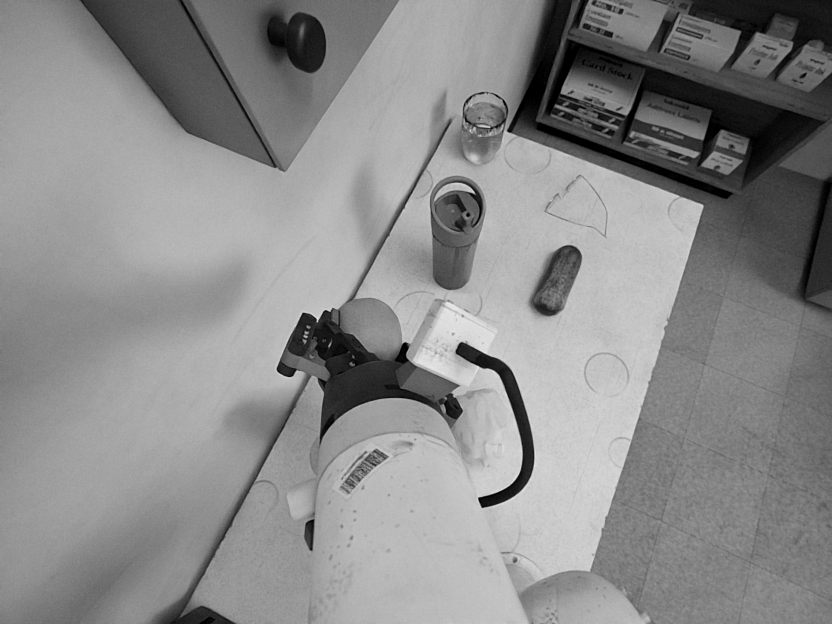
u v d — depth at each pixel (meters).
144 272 0.296
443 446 0.181
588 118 1.572
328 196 0.504
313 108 0.271
